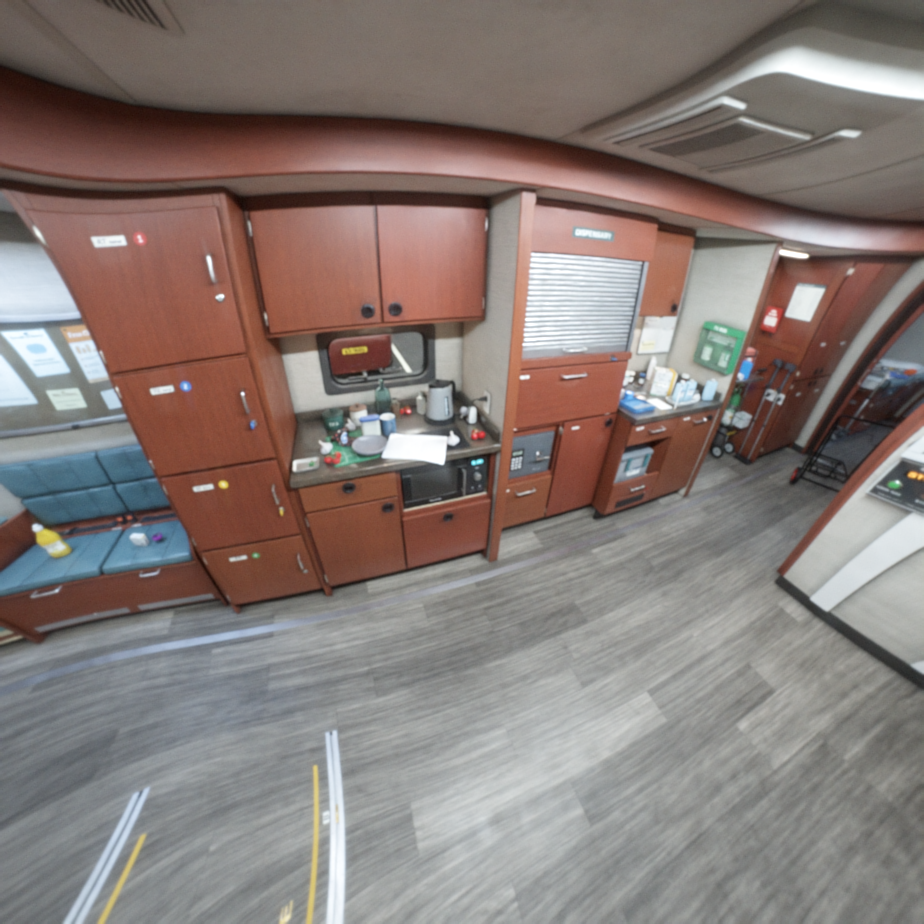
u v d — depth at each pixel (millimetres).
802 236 1556
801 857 970
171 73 553
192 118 685
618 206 1338
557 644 1649
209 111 687
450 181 1053
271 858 936
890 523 1340
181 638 1574
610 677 1475
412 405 2062
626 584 1956
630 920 861
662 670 1476
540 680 1488
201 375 1105
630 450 2287
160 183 747
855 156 892
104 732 1196
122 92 609
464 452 1633
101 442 1547
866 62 514
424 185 1123
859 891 949
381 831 990
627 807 1033
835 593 1524
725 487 2758
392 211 1253
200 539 1416
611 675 1483
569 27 446
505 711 1368
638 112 666
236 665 1489
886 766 1153
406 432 1784
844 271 2133
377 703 1394
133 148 677
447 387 1785
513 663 1569
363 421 1632
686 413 2092
